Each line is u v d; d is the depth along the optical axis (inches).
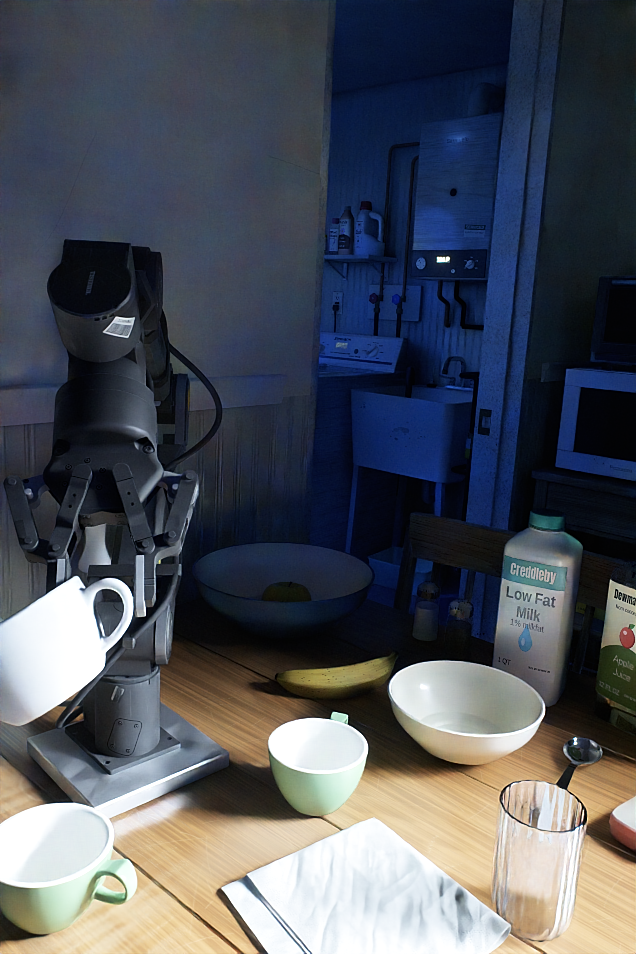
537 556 36.63
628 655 35.17
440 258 134.28
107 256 21.99
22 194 37.72
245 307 49.72
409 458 130.13
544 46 73.90
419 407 126.83
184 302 46.07
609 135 84.47
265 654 42.06
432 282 148.58
